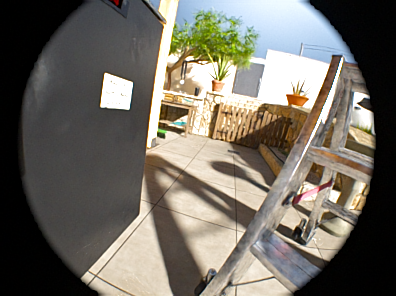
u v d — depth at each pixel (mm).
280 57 6736
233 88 7419
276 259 298
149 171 1210
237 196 1098
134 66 389
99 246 400
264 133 2702
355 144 690
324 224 848
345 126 456
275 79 6975
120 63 338
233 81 7414
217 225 780
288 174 332
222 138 2866
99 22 250
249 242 334
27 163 189
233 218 856
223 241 683
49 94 205
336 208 548
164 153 1672
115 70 329
